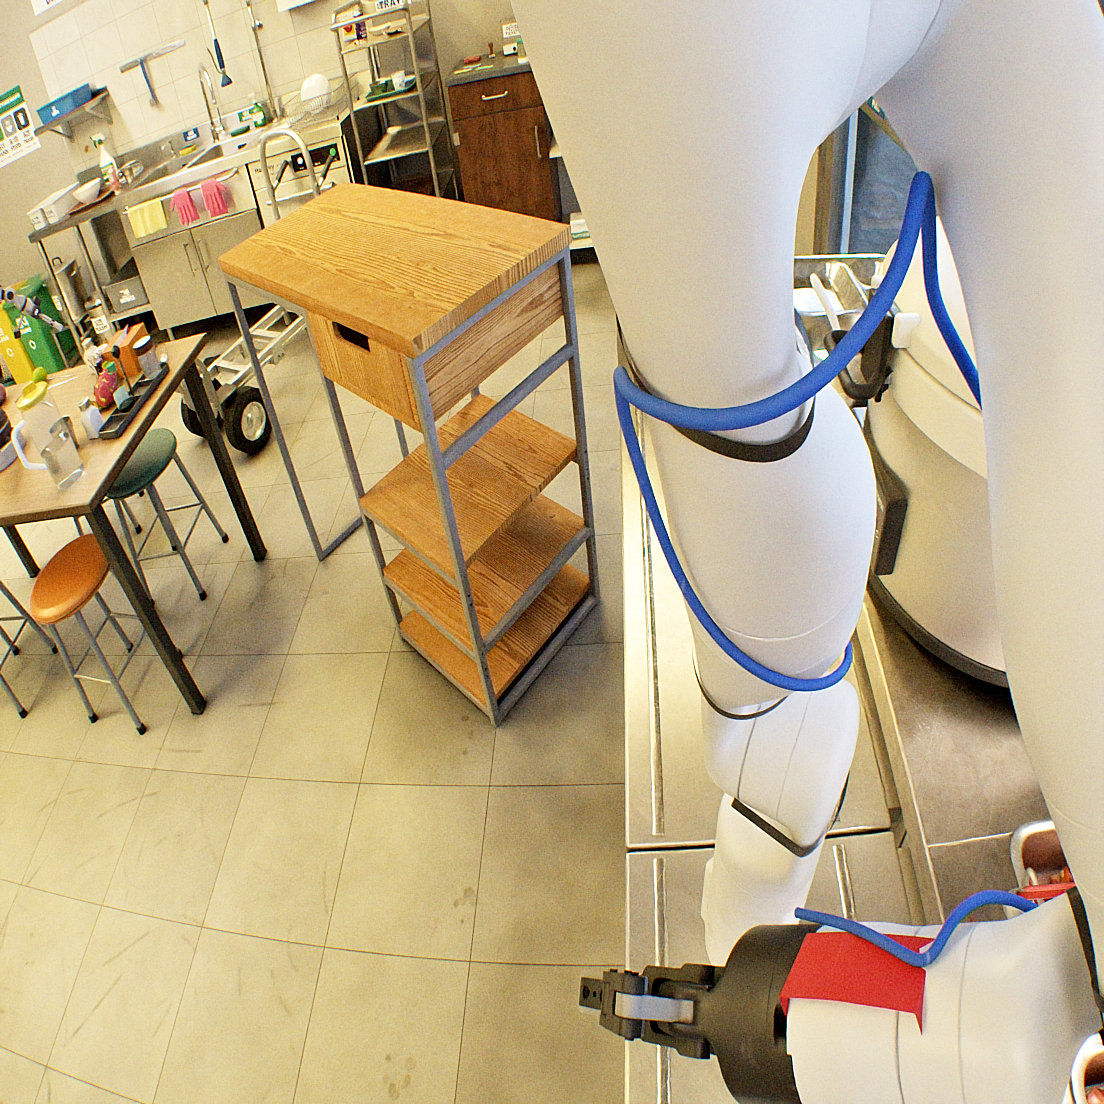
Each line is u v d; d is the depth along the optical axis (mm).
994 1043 190
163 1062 1383
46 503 1594
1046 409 127
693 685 852
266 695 2102
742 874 494
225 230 3536
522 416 1984
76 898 1687
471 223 1611
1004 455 143
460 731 1918
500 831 1703
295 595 2383
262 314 4131
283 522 2672
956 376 573
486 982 1459
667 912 676
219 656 2243
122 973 1535
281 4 3292
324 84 3425
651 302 161
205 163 3375
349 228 1759
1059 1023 188
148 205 3389
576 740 1844
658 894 687
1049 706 135
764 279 132
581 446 1828
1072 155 111
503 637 2029
